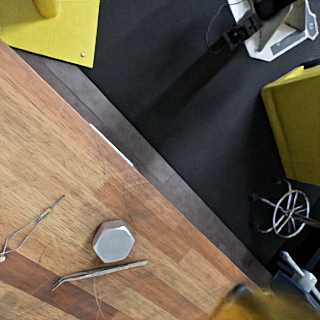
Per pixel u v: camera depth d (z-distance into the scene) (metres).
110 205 0.311
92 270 0.313
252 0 1.273
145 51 1.111
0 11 0.861
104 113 1.087
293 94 1.237
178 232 0.363
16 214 0.267
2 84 0.242
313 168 1.398
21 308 0.287
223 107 1.346
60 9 0.934
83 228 0.301
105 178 0.302
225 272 0.421
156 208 0.340
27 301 0.288
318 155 1.316
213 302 0.421
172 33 1.150
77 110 1.037
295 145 1.419
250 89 1.405
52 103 0.263
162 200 0.342
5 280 0.274
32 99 0.254
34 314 0.295
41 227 0.280
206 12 1.204
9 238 0.268
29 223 0.271
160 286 0.367
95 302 0.326
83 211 0.298
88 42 0.994
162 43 1.138
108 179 0.304
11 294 0.280
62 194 0.284
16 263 0.276
